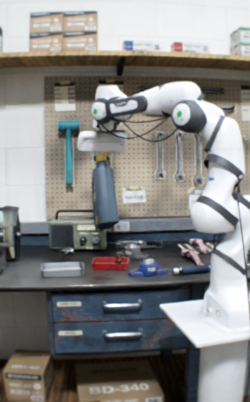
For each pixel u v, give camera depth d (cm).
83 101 224.2
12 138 223.8
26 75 221.5
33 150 225.7
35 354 202.4
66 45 201.7
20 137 224.2
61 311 161.0
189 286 169.6
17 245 170.9
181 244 225.5
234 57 206.6
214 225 123.9
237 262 126.6
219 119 127.9
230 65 221.7
